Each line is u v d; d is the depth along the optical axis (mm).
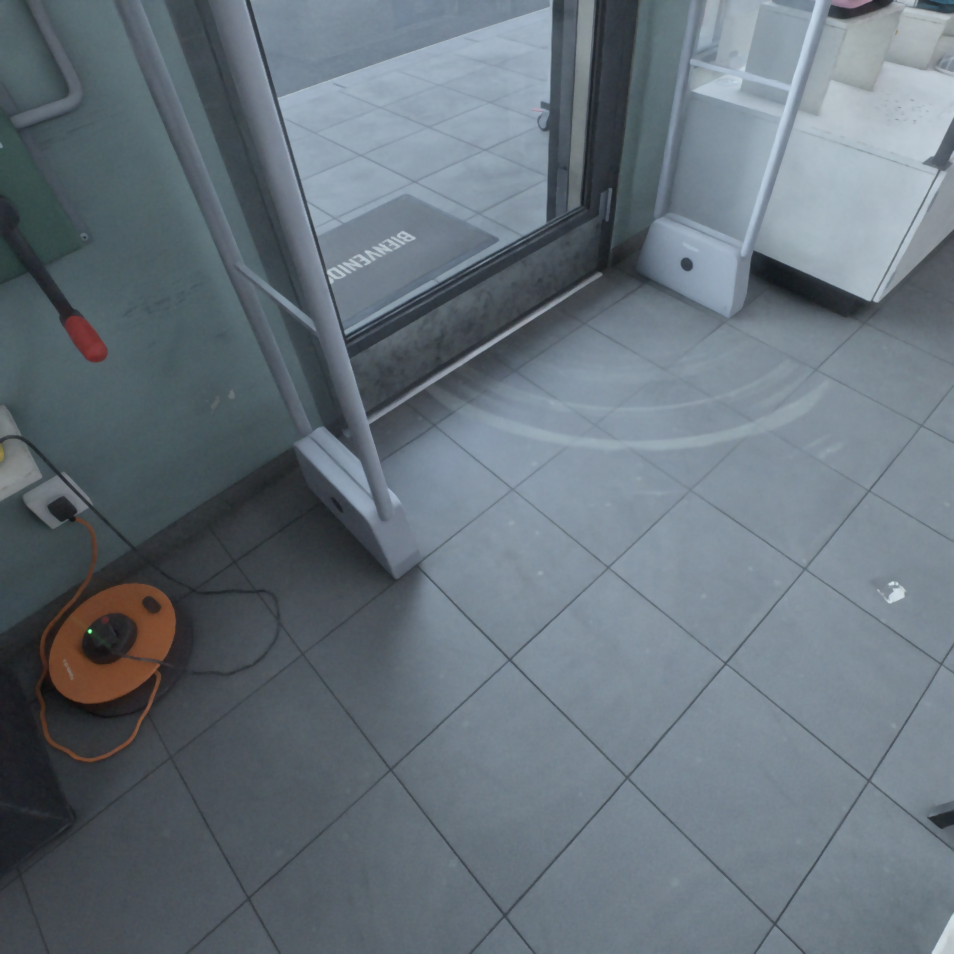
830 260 1690
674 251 1780
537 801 1008
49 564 1168
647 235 1822
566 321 1804
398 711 1115
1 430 902
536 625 1207
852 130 1503
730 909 895
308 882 949
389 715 1111
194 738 1102
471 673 1153
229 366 1201
